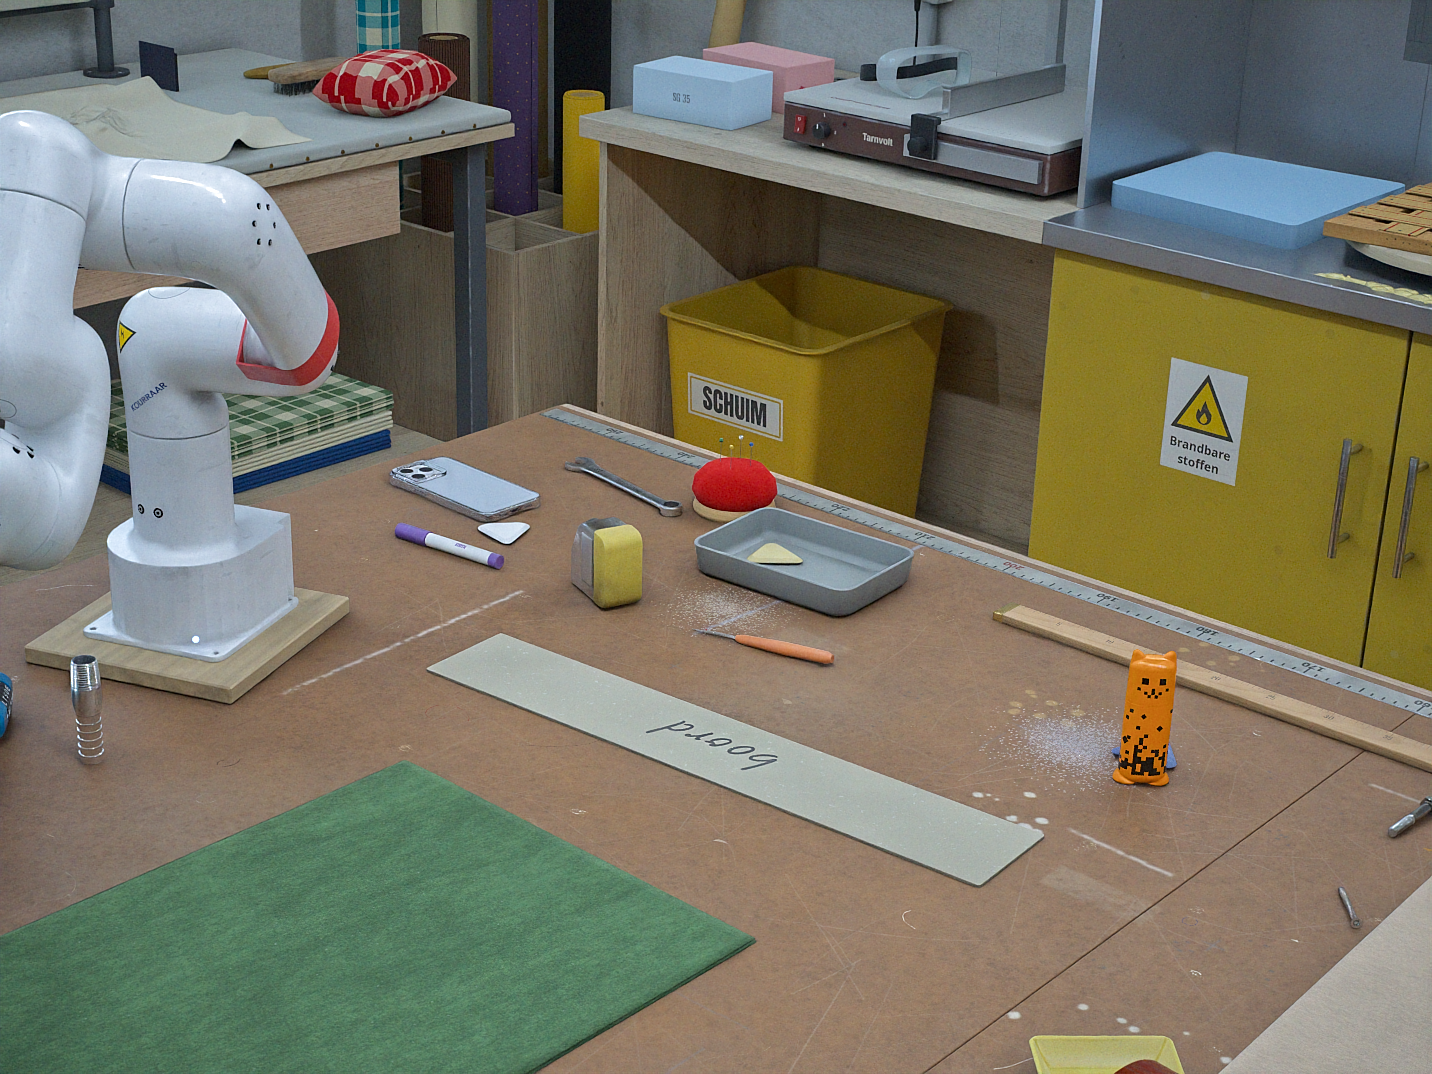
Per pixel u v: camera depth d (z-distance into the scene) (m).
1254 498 3.165
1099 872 1.581
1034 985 1.450
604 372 3.987
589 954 1.462
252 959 1.446
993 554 2.101
